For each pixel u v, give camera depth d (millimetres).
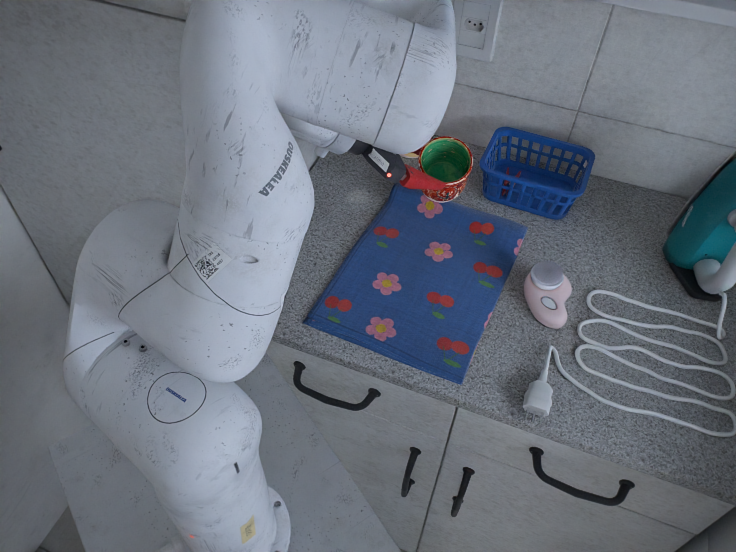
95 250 434
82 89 816
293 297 935
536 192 1023
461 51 1056
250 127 347
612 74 1000
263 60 366
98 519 698
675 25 913
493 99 1113
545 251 1011
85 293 451
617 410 821
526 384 844
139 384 458
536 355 876
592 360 872
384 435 1032
